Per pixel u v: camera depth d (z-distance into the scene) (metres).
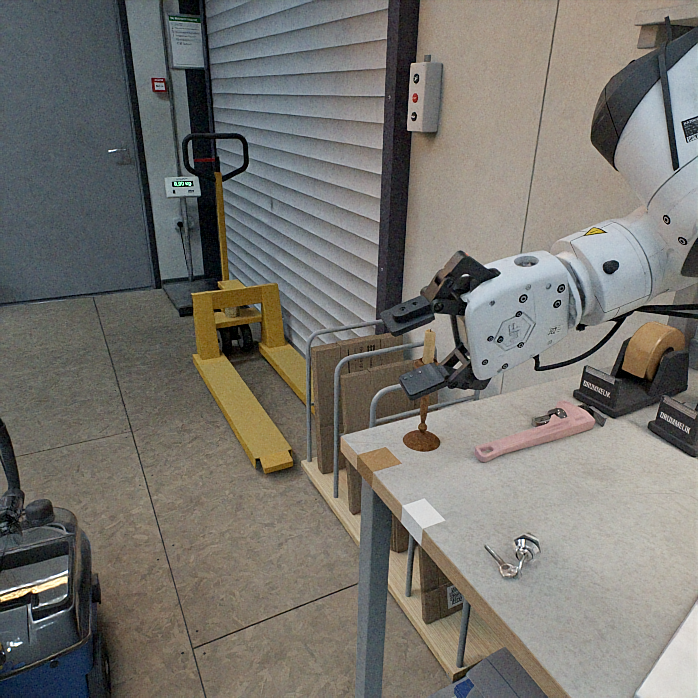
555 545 0.698
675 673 0.533
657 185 0.456
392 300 2.198
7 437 1.644
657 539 0.712
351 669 1.519
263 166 3.246
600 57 1.281
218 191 3.057
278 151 2.998
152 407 2.757
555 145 1.430
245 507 2.100
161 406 2.767
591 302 0.513
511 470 0.836
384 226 2.097
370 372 1.871
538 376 1.616
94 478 2.246
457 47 1.695
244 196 3.668
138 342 3.473
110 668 1.514
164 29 3.816
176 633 1.611
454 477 0.817
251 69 3.154
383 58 1.966
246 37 3.139
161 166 4.128
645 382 1.067
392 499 0.782
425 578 1.529
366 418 1.900
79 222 4.073
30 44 3.592
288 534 1.975
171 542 1.932
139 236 4.289
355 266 2.418
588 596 0.628
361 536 0.982
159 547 1.911
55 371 3.095
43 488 2.187
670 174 0.445
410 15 1.821
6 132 3.698
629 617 0.604
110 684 1.452
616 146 0.483
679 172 0.439
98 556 1.872
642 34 0.852
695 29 0.446
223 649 1.567
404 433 0.922
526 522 0.734
